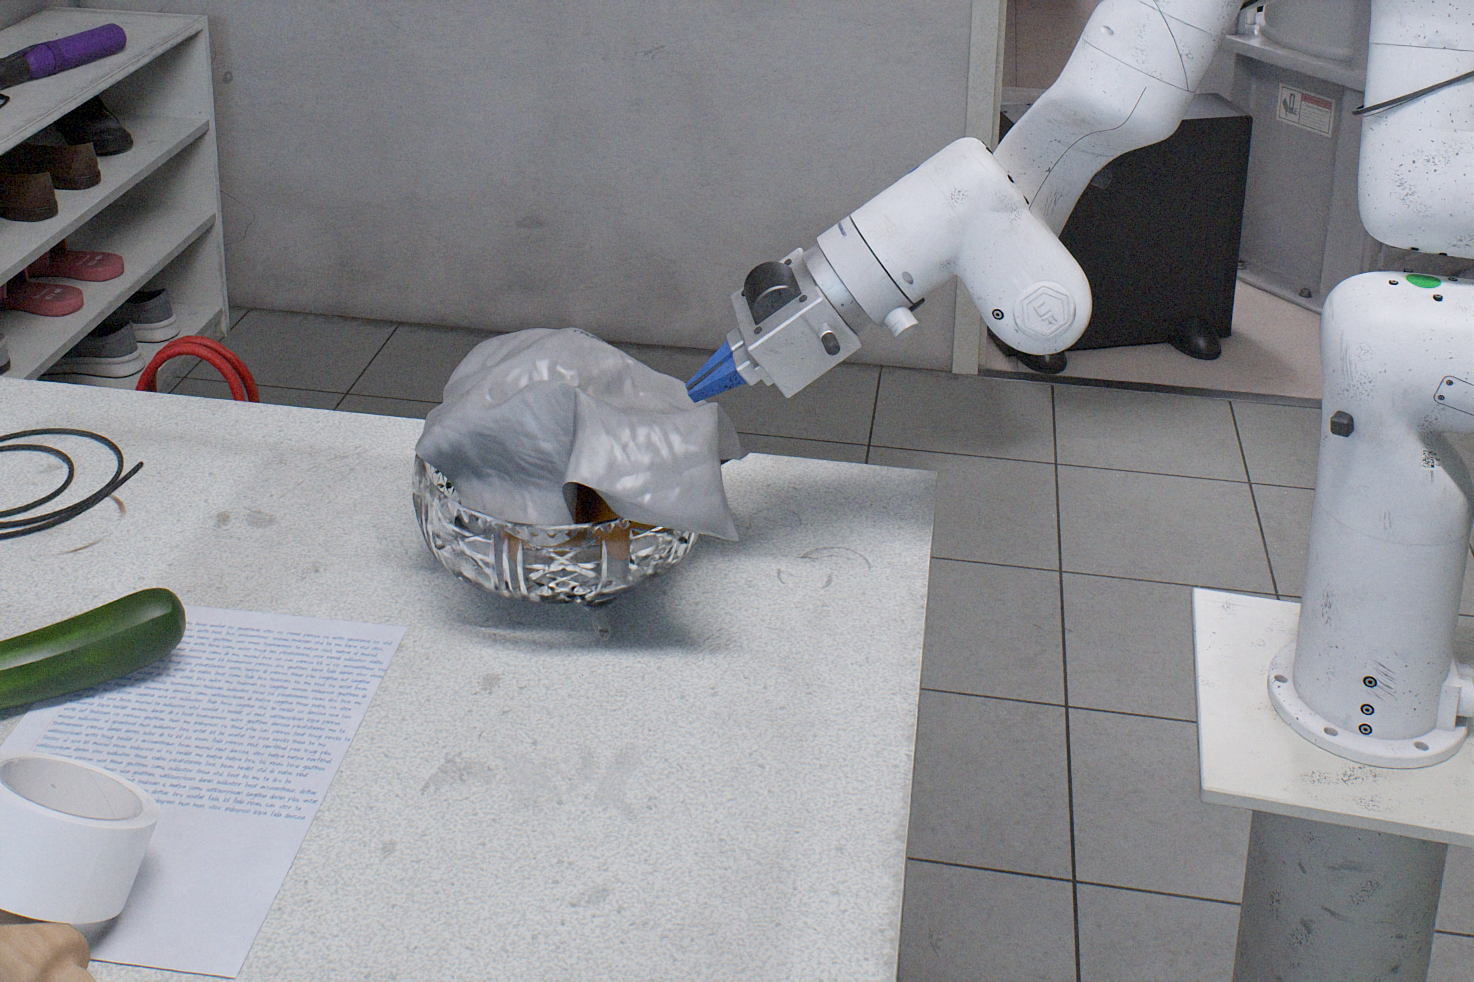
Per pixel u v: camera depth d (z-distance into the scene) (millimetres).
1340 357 1066
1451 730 1118
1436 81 1048
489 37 3058
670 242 3101
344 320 3255
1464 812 1061
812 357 1158
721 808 1011
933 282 1164
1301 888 1148
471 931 922
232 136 3207
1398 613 1085
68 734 1068
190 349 1635
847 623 1181
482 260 3181
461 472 1183
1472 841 1046
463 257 3186
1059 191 1252
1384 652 1094
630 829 994
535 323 3196
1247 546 2551
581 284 3157
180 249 2991
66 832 880
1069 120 1189
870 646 1157
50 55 2684
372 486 1345
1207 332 3134
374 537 1278
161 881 953
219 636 1162
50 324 2685
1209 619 1248
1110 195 3070
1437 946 1834
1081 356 3130
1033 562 2510
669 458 1100
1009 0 5450
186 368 3068
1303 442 2841
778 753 1056
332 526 1292
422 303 3228
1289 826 1148
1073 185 1252
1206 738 1125
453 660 1141
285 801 1013
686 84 3014
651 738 1069
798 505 1322
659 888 952
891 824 999
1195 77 1141
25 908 871
